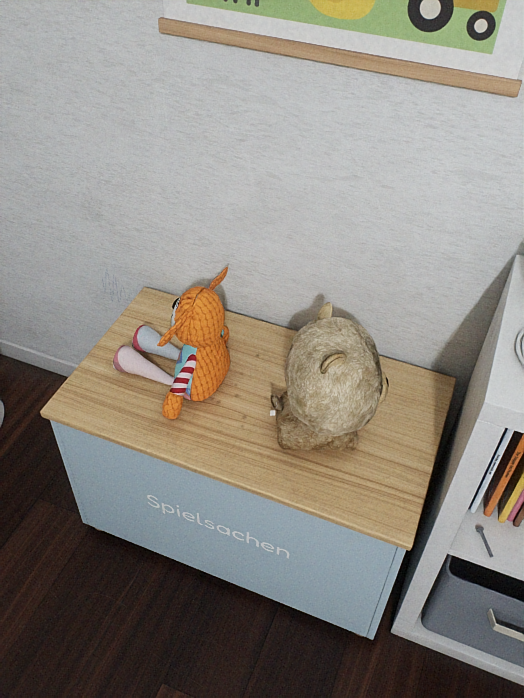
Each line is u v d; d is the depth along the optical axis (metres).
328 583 1.281
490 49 0.924
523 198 1.051
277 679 1.342
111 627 1.408
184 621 1.420
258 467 1.165
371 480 1.151
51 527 1.570
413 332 1.319
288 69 1.058
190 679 1.338
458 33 0.926
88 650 1.374
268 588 1.398
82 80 1.223
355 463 1.175
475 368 1.257
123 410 1.249
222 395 1.280
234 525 1.271
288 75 1.065
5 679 1.331
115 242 1.476
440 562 1.162
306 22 0.995
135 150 1.284
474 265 1.165
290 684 1.336
